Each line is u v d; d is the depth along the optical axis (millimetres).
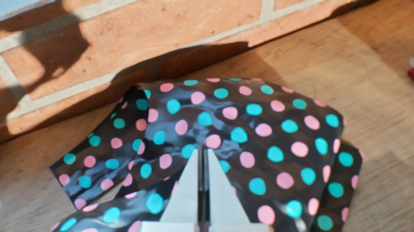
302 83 293
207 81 271
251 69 313
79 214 201
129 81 313
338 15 339
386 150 243
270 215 201
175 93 268
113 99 325
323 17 333
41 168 293
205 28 294
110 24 261
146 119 298
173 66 317
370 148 247
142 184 255
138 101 302
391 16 317
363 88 278
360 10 329
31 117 309
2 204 279
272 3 301
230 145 233
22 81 276
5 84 274
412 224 210
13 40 248
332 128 236
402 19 312
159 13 267
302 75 298
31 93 288
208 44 313
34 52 258
